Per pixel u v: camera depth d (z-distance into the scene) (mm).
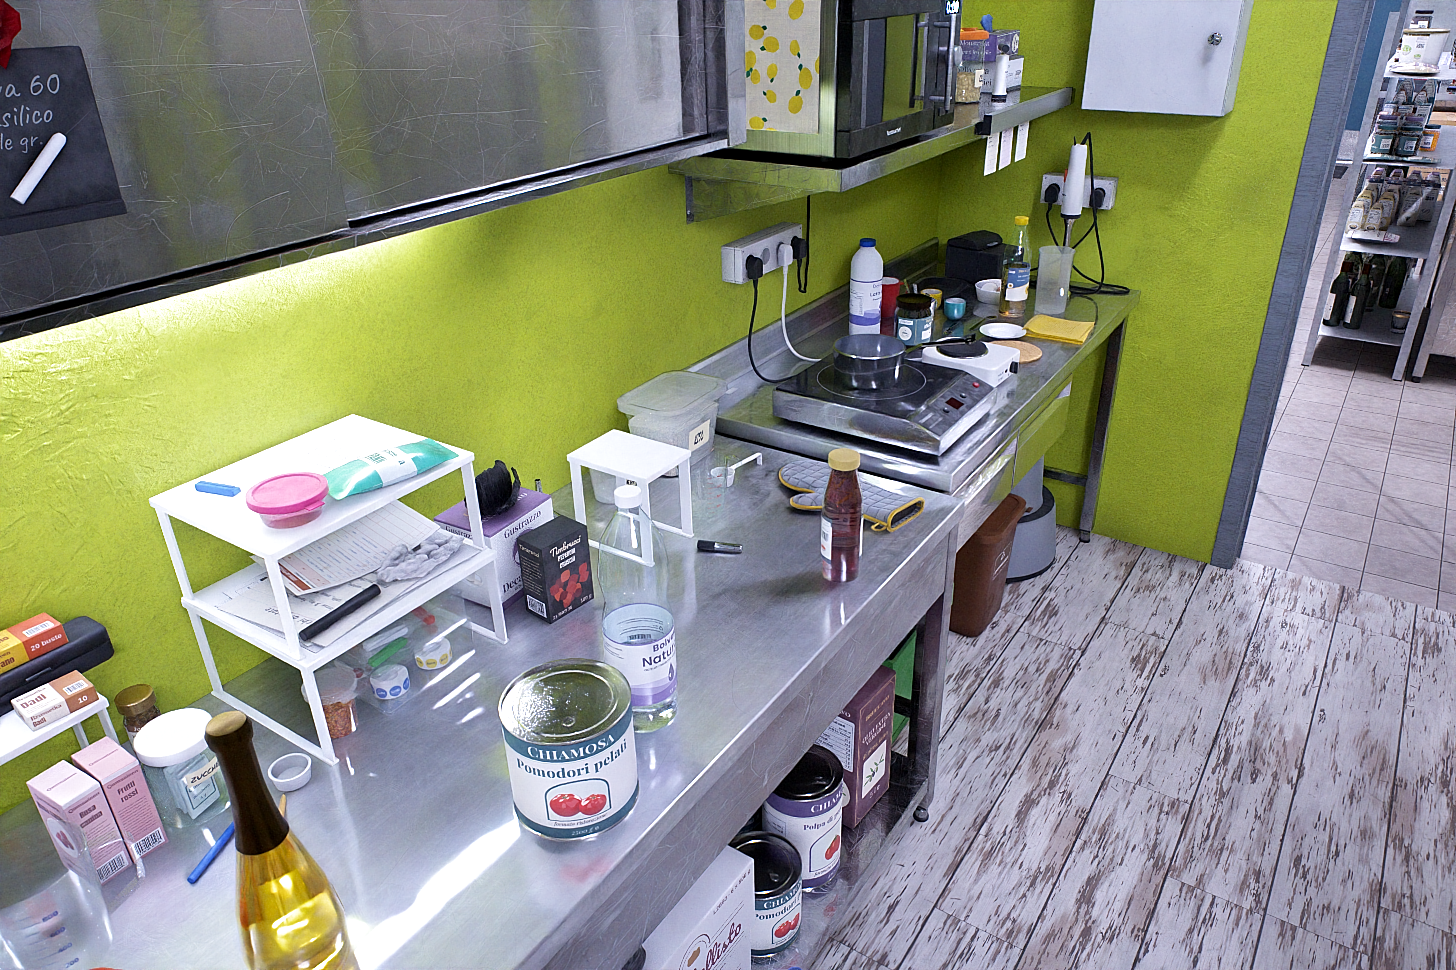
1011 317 2801
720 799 1386
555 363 1927
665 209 2095
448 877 1165
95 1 798
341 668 1476
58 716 1174
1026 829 2273
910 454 2049
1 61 744
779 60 1868
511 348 1821
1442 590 3075
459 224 1655
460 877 1165
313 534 1234
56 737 1307
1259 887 2120
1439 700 2630
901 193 3015
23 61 763
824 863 1948
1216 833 2252
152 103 851
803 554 1777
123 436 1286
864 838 2078
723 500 1960
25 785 1288
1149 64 2639
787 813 1882
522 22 1200
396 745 1364
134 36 827
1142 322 3055
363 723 1405
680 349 2259
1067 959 1979
